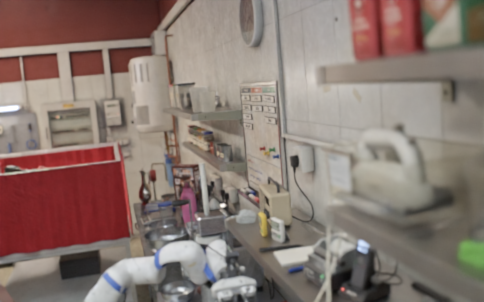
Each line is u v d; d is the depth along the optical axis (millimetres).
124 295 1579
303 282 1252
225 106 2994
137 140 5816
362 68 762
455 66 553
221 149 2738
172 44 4945
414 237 734
